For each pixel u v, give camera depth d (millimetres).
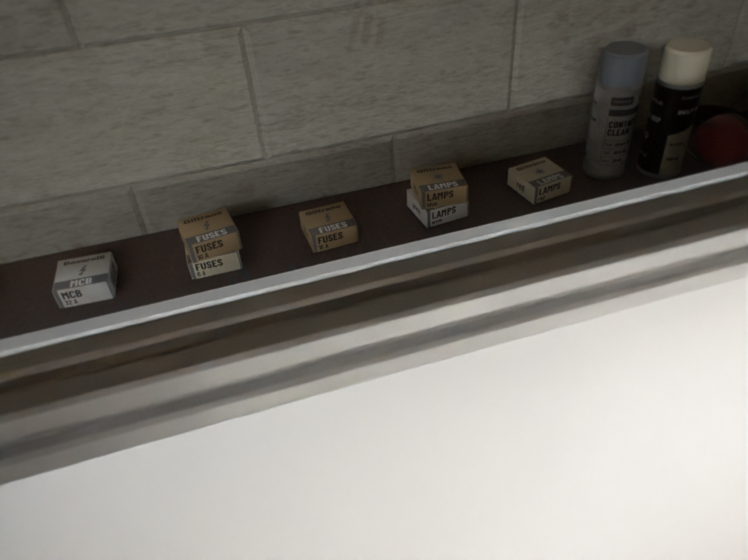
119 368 143
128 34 853
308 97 974
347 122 1016
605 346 217
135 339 149
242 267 945
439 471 232
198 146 970
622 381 232
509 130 1114
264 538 223
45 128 893
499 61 1031
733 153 1020
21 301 916
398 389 198
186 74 904
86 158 933
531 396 221
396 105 1023
